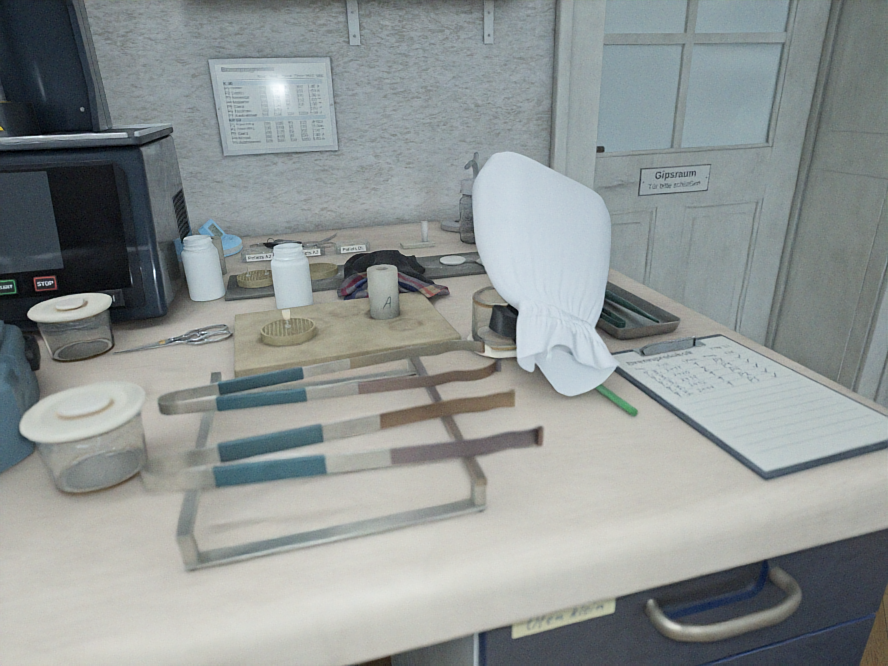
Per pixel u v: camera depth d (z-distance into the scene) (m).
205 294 0.818
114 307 0.711
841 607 0.513
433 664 0.655
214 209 1.167
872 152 1.685
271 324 0.668
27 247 0.680
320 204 1.217
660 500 0.403
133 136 0.702
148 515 0.403
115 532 0.388
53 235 0.685
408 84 1.177
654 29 1.648
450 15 1.151
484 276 0.897
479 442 0.405
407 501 0.409
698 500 0.402
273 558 0.362
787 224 1.992
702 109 1.775
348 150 1.192
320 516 0.397
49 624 0.321
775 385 0.541
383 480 0.432
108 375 0.610
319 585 0.342
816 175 1.872
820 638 0.522
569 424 0.497
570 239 0.576
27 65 0.812
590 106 1.274
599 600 0.384
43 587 0.346
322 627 0.331
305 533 0.376
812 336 1.960
